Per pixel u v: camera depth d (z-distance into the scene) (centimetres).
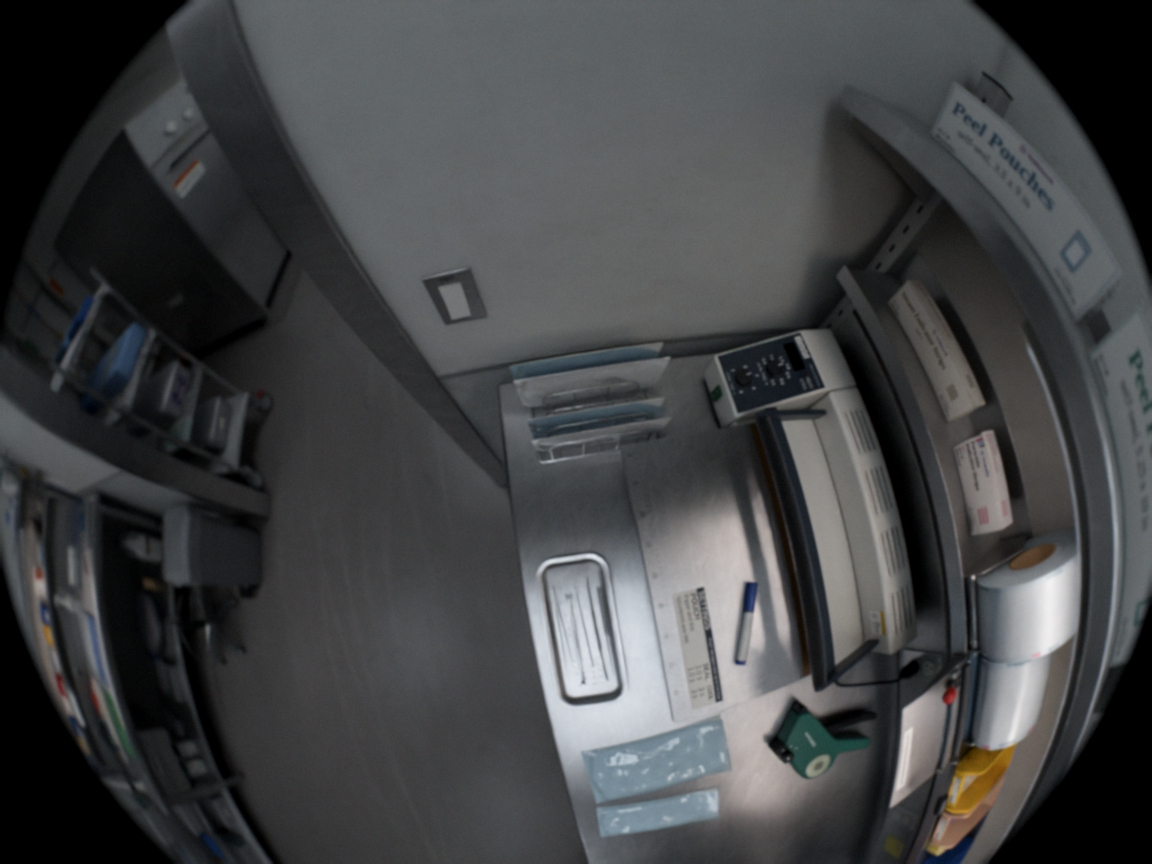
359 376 177.7
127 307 60.0
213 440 128.7
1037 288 9.6
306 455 162.7
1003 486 26.0
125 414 64.8
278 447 164.4
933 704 21.8
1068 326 7.8
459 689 127.2
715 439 59.9
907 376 37.2
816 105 24.3
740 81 23.3
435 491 156.7
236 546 125.8
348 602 138.5
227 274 141.3
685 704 45.6
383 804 100.1
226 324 174.5
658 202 40.5
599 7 15.8
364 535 149.5
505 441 68.9
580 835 41.7
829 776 42.4
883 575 44.5
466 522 152.1
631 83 24.4
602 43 19.8
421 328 56.0
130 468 63.0
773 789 43.2
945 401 35.3
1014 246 10.4
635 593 59.4
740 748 47.9
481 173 32.8
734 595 51.3
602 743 49.9
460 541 149.3
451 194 34.5
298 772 99.8
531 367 60.5
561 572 60.7
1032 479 25.2
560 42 19.4
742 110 27.0
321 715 116.6
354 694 122.9
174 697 80.2
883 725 45.1
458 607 139.8
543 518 64.0
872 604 46.2
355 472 159.6
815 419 61.0
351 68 16.1
